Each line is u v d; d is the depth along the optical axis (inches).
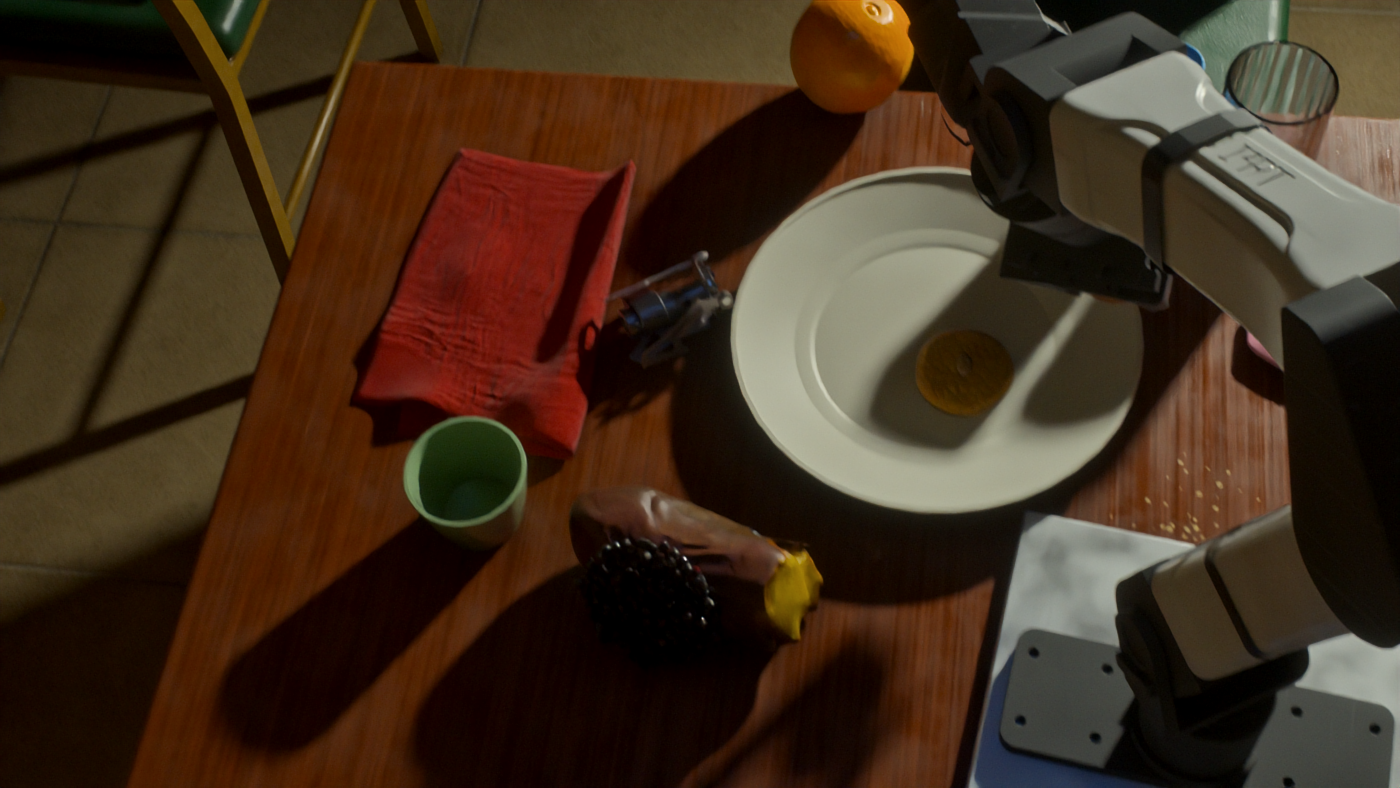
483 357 44.41
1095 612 39.20
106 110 89.05
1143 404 42.33
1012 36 32.35
